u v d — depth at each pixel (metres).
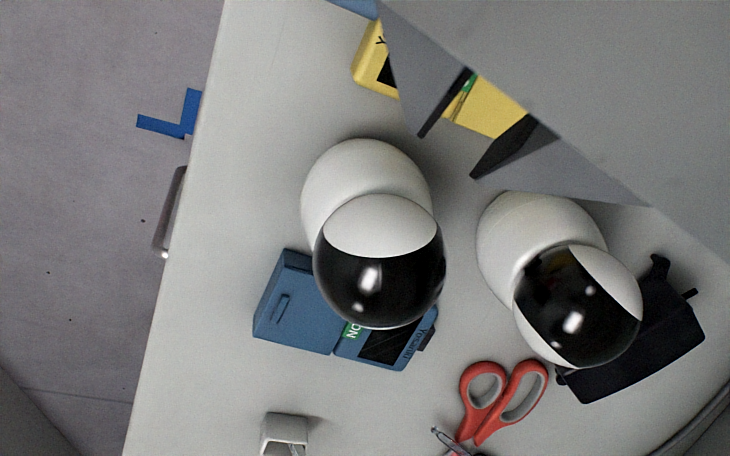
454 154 0.389
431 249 0.281
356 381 0.484
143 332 1.543
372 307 0.279
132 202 1.350
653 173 0.052
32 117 1.224
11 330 1.488
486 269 0.374
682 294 0.435
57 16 1.132
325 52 0.344
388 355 0.441
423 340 0.447
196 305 0.425
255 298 0.428
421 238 0.279
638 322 0.316
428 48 0.096
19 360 1.539
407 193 0.316
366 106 0.364
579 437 0.559
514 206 0.370
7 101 1.201
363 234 0.276
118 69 1.196
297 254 0.408
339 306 0.288
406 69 0.112
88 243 1.390
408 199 0.299
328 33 0.339
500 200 0.388
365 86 0.333
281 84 0.350
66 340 1.525
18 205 1.319
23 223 1.343
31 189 1.304
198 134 0.360
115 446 1.745
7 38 1.141
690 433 0.578
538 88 0.052
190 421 0.483
